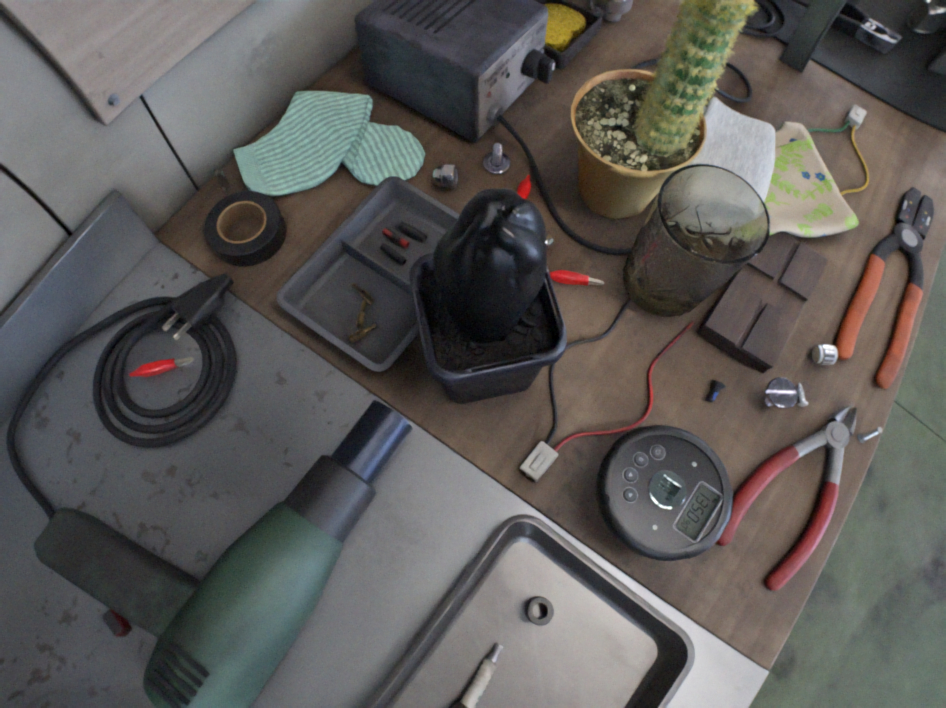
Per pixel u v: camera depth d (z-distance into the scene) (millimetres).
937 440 1308
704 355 456
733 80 558
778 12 601
